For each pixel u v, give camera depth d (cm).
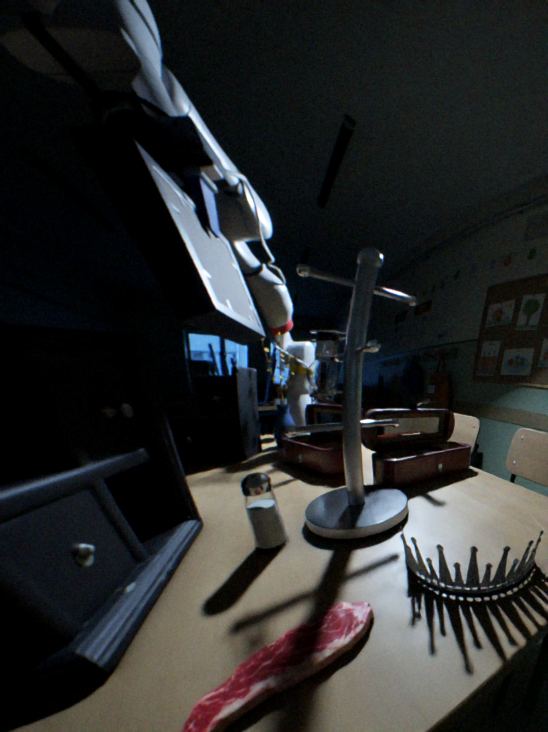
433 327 213.5
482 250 158.7
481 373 186.9
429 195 129.5
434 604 19.0
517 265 145.7
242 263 22.1
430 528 30.2
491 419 192.7
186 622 7.4
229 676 6.8
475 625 18.1
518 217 132.0
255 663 7.8
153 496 9.9
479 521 34.7
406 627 16.0
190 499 13.5
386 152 78.0
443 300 197.9
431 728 9.8
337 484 35.7
